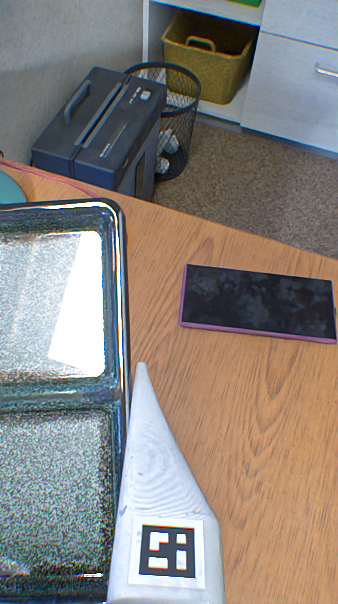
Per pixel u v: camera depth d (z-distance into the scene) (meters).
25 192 0.553
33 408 0.176
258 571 0.362
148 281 0.496
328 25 1.320
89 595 0.163
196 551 0.117
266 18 1.362
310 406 0.433
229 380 0.443
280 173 1.650
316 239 1.503
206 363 0.451
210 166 1.653
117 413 0.171
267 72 1.487
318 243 1.495
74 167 1.099
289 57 1.427
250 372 0.448
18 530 0.176
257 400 0.434
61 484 0.178
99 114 1.165
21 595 0.165
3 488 0.179
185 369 0.447
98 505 0.176
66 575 0.173
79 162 1.081
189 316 0.466
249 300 0.479
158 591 0.108
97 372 0.184
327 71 1.389
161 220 0.540
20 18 0.974
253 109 1.604
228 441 0.413
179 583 0.110
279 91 1.522
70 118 1.155
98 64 1.389
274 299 0.481
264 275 0.496
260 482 0.397
